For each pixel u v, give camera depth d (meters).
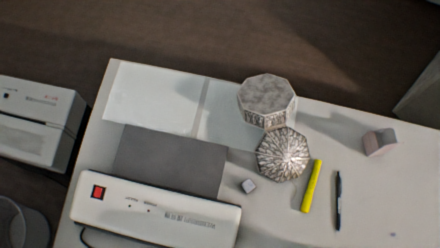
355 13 1.849
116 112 0.910
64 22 1.833
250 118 0.840
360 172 0.868
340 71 1.752
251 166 0.873
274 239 0.826
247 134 0.895
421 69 1.762
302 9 1.850
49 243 1.521
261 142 0.829
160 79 0.934
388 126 0.901
